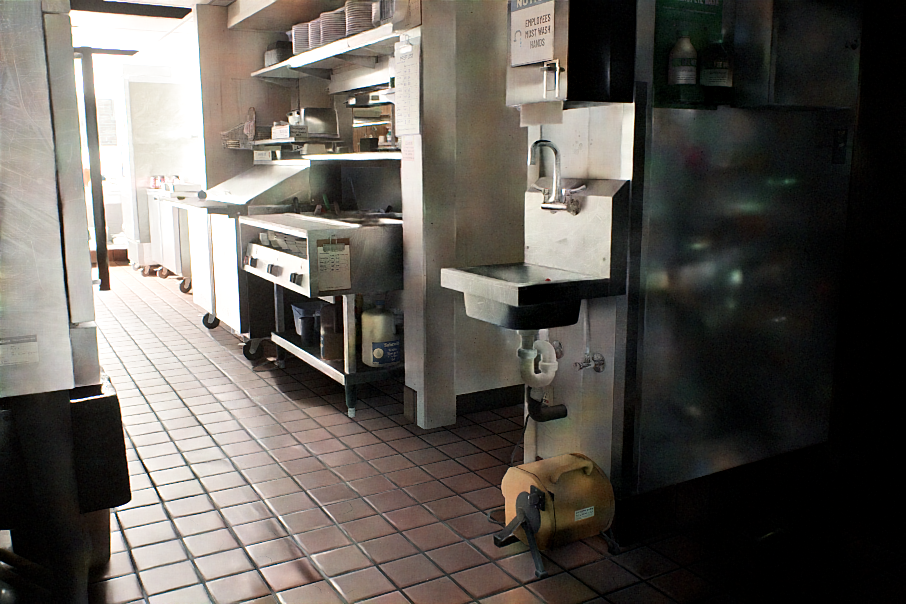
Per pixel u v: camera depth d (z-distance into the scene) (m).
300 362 4.608
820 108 2.396
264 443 3.280
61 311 1.710
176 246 6.901
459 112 3.393
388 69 4.406
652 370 2.357
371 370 3.618
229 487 2.836
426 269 3.325
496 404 3.721
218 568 2.269
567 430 2.565
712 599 2.100
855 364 2.994
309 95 5.547
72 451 1.775
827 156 2.616
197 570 2.261
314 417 3.617
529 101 2.197
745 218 2.461
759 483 2.681
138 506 2.681
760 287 2.546
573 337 2.494
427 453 3.162
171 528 2.518
